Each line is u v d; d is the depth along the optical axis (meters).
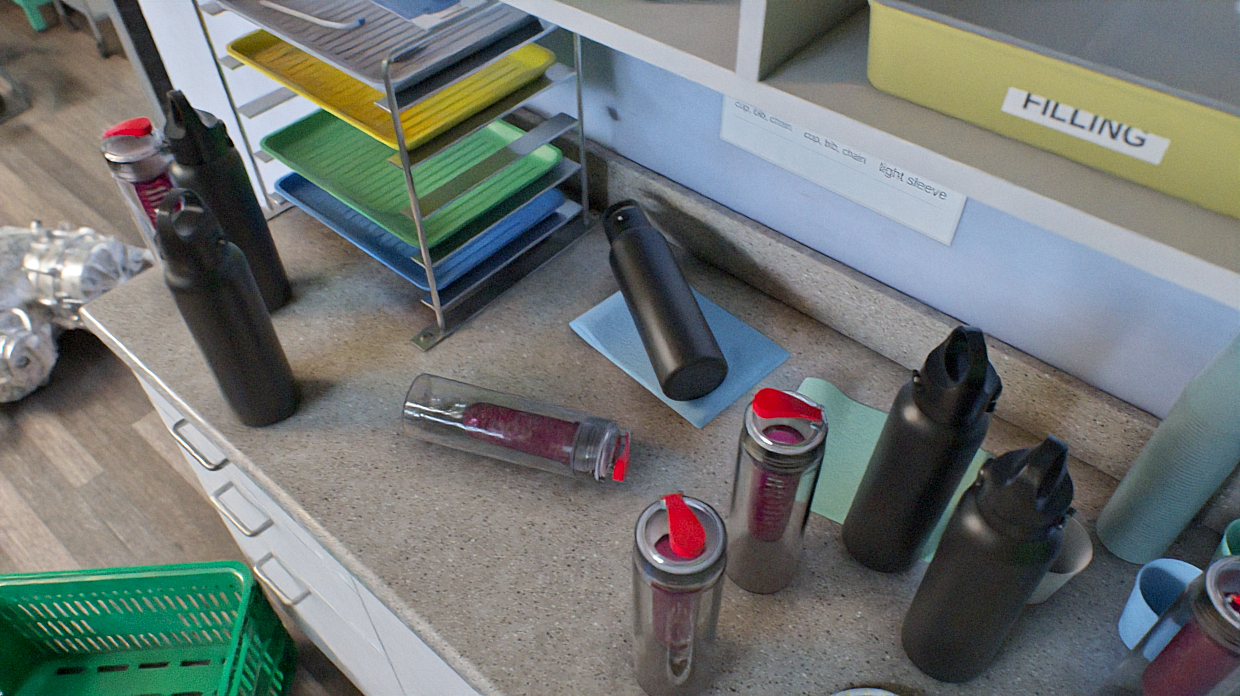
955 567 0.711
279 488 0.977
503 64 1.110
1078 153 0.528
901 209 0.979
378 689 1.466
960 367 0.723
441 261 1.082
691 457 0.997
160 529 2.005
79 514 2.036
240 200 1.045
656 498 0.960
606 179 1.261
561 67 1.111
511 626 0.863
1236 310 0.801
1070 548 0.854
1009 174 0.530
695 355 0.991
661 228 1.241
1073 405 0.949
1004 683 0.818
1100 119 0.506
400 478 0.983
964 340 0.730
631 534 0.930
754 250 1.141
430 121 1.027
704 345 1.003
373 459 1.001
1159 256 0.489
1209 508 0.909
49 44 3.541
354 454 1.006
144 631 1.738
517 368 1.092
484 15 1.050
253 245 1.088
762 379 1.074
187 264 0.866
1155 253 0.490
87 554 1.964
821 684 0.820
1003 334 0.985
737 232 1.144
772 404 0.724
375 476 0.985
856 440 1.007
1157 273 0.495
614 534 0.931
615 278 1.122
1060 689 0.813
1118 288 0.864
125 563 1.948
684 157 1.163
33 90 3.304
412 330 1.139
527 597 0.883
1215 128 0.470
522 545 0.923
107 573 1.595
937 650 0.785
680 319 1.022
